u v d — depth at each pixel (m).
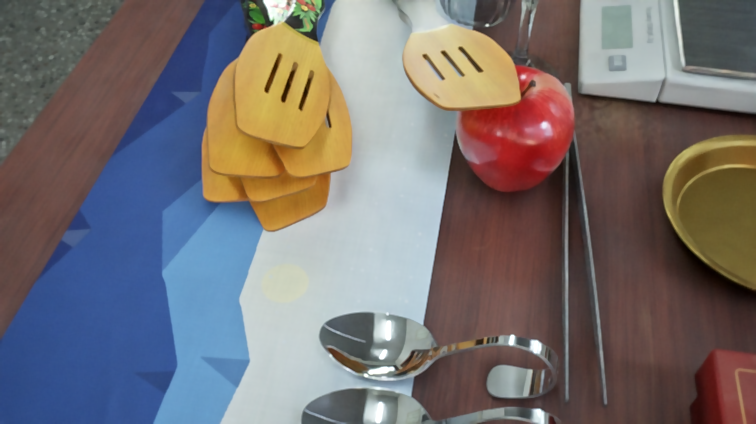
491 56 0.438
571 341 0.393
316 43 0.494
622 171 0.476
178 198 0.460
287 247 0.433
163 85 0.534
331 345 0.382
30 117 1.653
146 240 0.438
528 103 0.413
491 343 0.346
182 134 0.499
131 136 0.498
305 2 0.523
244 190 0.429
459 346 0.359
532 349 0.339
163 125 0.505
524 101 0.415
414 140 0.492
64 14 1.921
